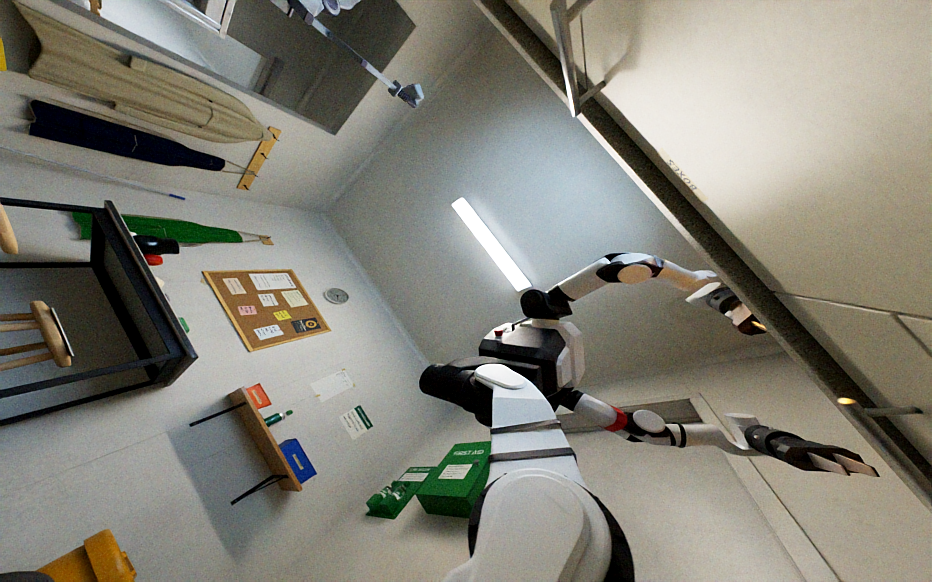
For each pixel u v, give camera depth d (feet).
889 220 0.471
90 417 3.931
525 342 2.365
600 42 0.838
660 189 1.157
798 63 0.420
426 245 8.446
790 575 2.341
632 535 3.197
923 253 0.462
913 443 0.944
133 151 5.601
